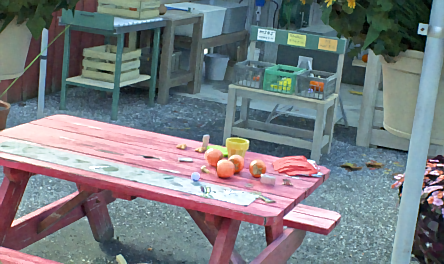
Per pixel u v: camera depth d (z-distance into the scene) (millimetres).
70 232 4830
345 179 6490
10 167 3651
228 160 3743
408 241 1934
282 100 6848
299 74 6790
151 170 3659
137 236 4881
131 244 4752
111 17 7237
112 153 3852
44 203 5249
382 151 7472
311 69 7491
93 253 4569
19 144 3823
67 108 7801
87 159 3707
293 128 7239
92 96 8426
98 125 4329
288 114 8385
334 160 7007
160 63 8455
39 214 4090
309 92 6908
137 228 5005
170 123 7666
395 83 1998
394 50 1928
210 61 9924
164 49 8243
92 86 7559
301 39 7104
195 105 8531
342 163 6945
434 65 1841
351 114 8889
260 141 7371
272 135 6931
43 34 6089
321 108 6734
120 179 3489
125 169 3622
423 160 1892
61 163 3608
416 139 1883
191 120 7870
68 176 3516
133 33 9084
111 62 8470
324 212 4437
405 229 1927
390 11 1922
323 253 4925
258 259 3815
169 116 7934
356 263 4831
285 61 7606
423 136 1877
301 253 4886
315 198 5930
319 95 6866
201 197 3373
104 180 3458
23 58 2256
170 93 8952
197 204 3324
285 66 7154
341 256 4908
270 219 3246
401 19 1936
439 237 4513
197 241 4905
